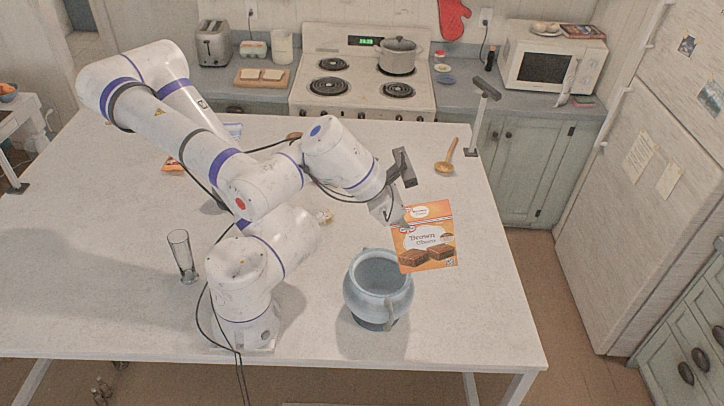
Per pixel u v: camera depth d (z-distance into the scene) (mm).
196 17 3977
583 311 2467
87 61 4601
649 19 2122
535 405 2160
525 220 2940
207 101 2479
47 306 1405
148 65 1238
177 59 1294
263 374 2218
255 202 938
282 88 2458
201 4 2721
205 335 1269
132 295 1448
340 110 2414
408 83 2575
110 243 1608
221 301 1193
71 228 1653
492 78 2657
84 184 1836
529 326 1424
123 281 1488
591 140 2537
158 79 1250
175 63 1290
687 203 1739
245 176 958
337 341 1357
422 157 2072
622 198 2167
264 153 2044
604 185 2332
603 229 2317
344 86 2552
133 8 3950
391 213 1059
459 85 2574
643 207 2004
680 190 1781
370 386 2196
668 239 1832
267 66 2651
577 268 2561
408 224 1117
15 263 1524
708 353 1799
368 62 2756
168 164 1879
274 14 2741
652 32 2094
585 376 2281
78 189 1812
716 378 1762
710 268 1814
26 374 2168
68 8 5008
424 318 1430
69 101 3187
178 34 4081
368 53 2799
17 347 1300
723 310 1739
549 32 2475
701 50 1714
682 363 1924
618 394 2218
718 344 1753
